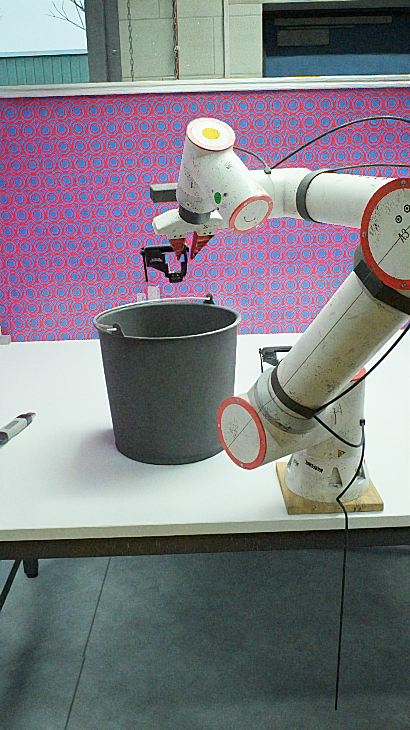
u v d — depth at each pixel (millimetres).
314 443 1017
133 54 2673
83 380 1731
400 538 1080
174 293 2071
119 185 1958
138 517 1069
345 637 2018
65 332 2105
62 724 1731
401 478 1170
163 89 1845
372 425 1398
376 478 1172
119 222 1994
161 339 1136
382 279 695
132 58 2678
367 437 1340
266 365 1810
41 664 1943
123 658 1959
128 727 1718
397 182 653
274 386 905
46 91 1840
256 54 2660
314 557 2424
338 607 2153
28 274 2040
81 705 1792
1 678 1892
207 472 1213
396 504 1085
